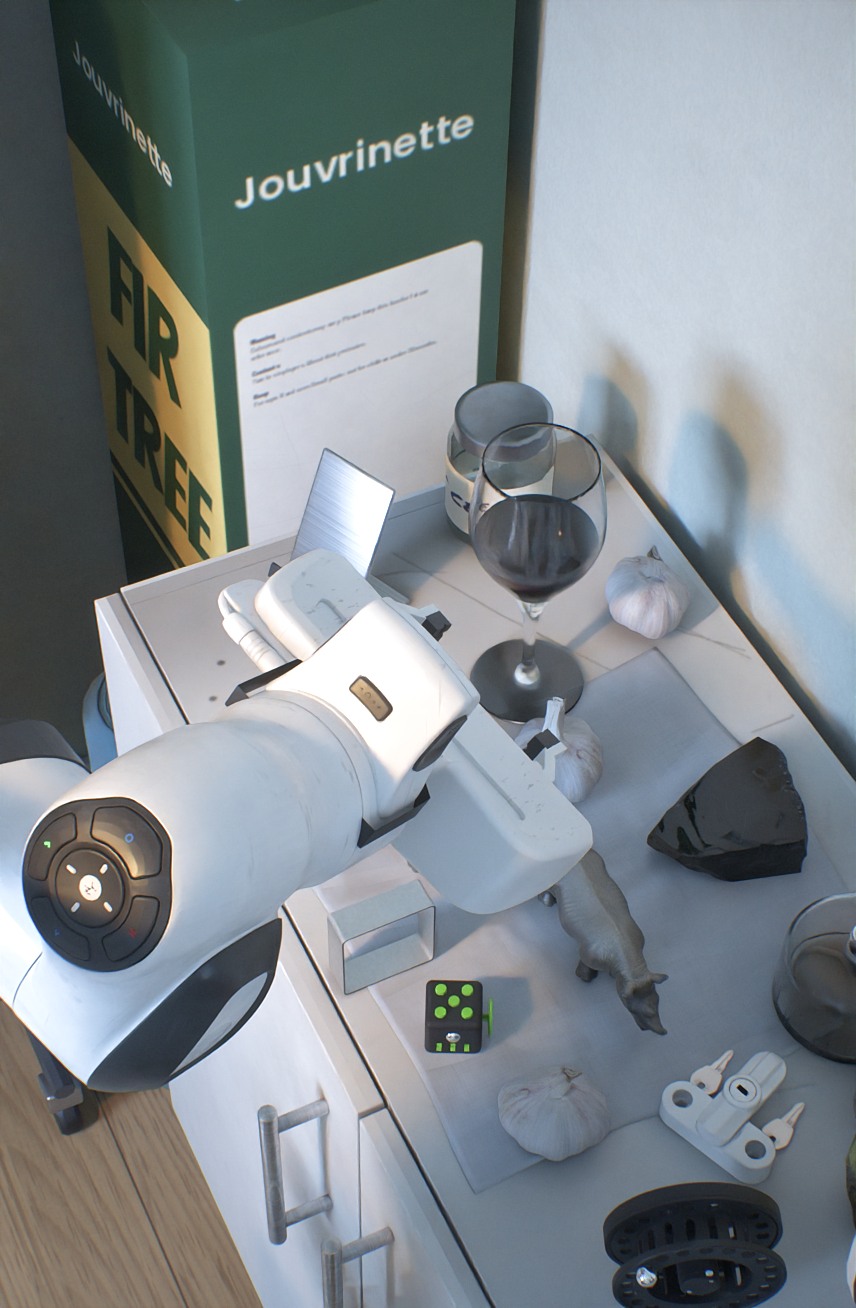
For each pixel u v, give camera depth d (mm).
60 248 1797
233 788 863
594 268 1544
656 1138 1229
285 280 1525
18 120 1690
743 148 1296
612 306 1538
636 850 1357
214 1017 901
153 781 847
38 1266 2020
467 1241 1187
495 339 1678
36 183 1740
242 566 1508
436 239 1570
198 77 1366
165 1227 2047
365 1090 1248
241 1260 2027
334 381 1622
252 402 1595
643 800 1382
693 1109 1225
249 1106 1598
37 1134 2108
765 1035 1272
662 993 1290
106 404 1875
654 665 1454
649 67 1371
